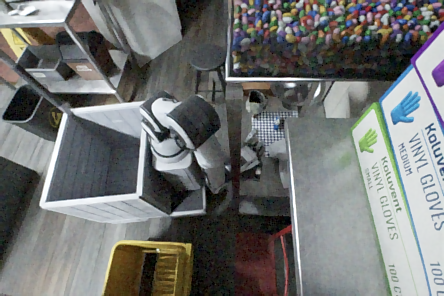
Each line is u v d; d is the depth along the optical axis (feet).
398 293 0.755
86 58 5.557
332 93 3.378
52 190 3.503
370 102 2.381
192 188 4.769
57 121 6.111
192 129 1.618
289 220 5.190
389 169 0.807
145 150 3.663
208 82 7.112
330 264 0.849
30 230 5.356
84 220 5.404
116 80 6.250
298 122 1.128
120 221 4.904
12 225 5.426
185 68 7.421
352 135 1.072
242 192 3.124
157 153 3.586
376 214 0.882
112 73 6.374
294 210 0.946
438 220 0.599
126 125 4.595
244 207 4.638
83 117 4.219
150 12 6.559
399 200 0.756
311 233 0.900
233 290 4.633
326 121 1.123
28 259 5.072
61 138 3.806
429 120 0.648
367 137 0.946
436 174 0.614
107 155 5.254
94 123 4.426
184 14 8.668
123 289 4.177
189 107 1.643
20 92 5.759
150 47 7.318
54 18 4.196
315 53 1.066
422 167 0.663
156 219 5.340
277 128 3.462
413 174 0.698
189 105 1.652
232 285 4.674
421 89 0.683
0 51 2.781
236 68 1.178
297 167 1.025
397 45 1.015
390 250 0.799
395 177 0.776
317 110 3.654
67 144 3.950
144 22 6.622
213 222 5.251
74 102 7.019
